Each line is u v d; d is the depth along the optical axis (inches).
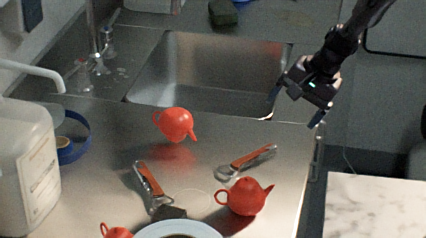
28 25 59.14
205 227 46.82
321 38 77.60
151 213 53.09
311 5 84.45
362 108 109.54
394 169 114.06
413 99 106.87
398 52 103.27
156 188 55.61
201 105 78.78
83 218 53.58
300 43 76.66
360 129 111.65
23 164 48.86
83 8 75.21
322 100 54.02
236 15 79.85
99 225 52.96
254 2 85.01
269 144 60.38
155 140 61.85
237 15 80.03
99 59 70.11
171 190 56.34
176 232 46.36
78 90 68.01
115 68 71.96
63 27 71.58
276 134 62.72
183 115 59.52
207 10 83.11
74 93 68.03
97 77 70.49
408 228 54.25
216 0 82.44
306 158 59.89
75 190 56.25
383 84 106.57
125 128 63.31
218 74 80.64
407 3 99.01
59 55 70.23
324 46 52.47
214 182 57.20
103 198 55.49
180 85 82.21
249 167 58.83
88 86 68.17
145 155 60.07
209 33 78.37
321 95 53.82
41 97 67.40
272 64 78.50
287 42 76.88
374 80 106.53
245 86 80.75
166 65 80.42
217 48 78.86
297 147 61.16
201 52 79.56
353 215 55.43
